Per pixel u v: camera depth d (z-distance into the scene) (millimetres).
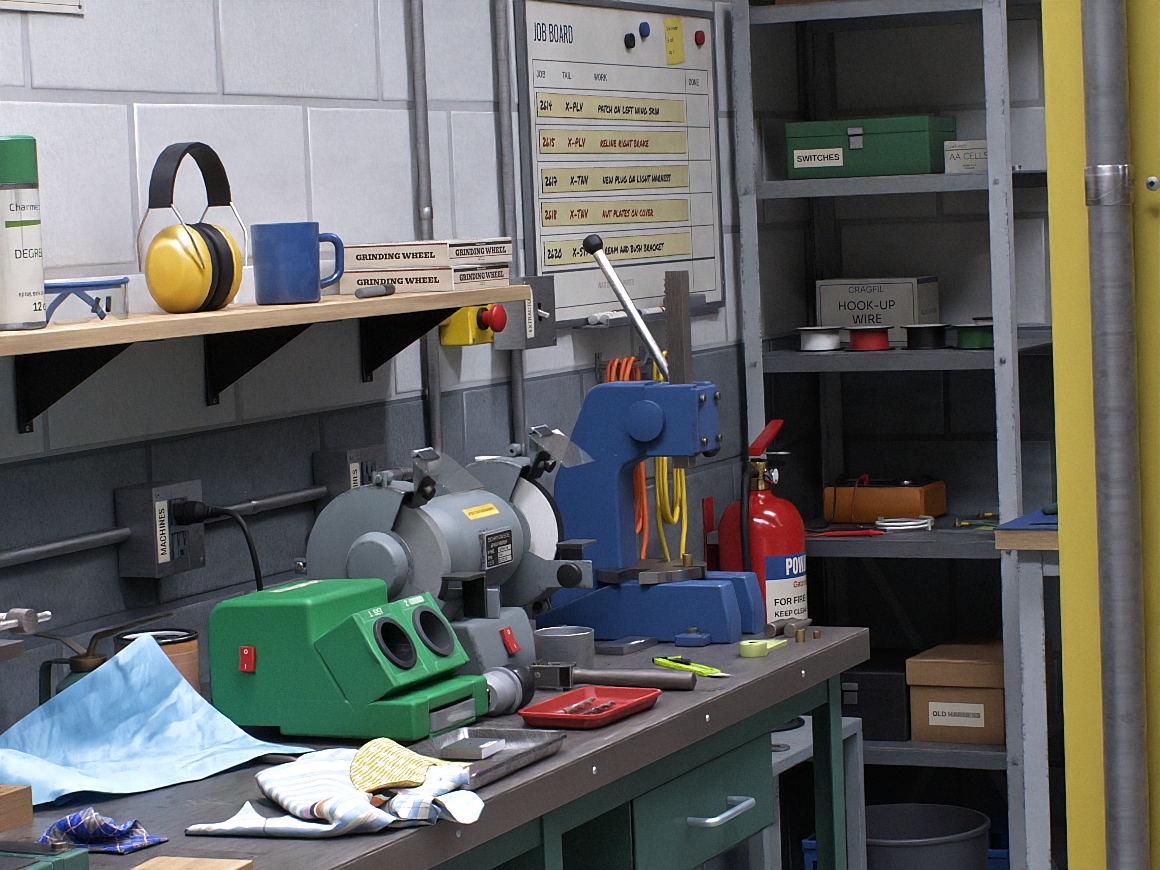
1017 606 4869
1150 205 1167
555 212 4373
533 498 3540
